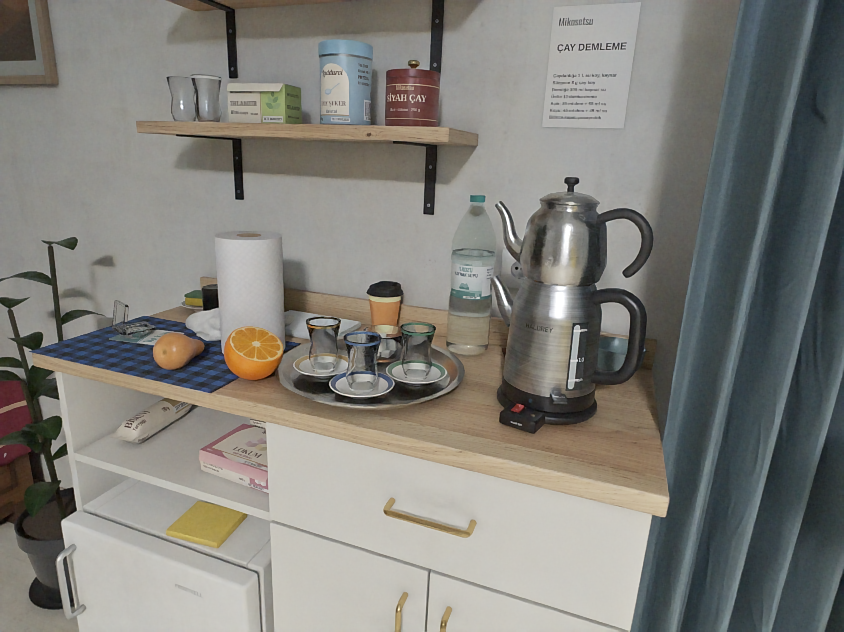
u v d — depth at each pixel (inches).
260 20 46.97
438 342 45.96
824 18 24.89
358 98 39.71
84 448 43.97
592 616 29.18
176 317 49.78
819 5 25.36
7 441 52.99
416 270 47.52
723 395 26.93
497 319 45.24
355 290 50.23
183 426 48.10
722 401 27.04
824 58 24.58
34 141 60.24
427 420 32.19
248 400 33.80
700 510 28.91
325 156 47.95
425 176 44.88
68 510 60.57
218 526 41.23
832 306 25.74
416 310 47.70
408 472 31.17
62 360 39.08
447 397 35.41
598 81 38.69
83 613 43.98
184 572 37.98
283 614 37.99
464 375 39.15
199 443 45.43
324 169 48.30
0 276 68.14
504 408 32.16
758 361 28.18
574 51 38.77
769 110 24.67
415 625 33.85
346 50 38.42
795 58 22.81
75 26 54.28
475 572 31.22
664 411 42.86
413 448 30.08
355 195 47.84
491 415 33.16
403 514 30.56
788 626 30.77
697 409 30.30
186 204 54.81
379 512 32.66
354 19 44.01
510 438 30.49
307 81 46.81
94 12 53.03
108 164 57.20
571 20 38.35
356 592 34.96
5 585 61.12
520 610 30.75
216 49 49.22
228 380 36.48
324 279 51.14
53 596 58.34
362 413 32.72
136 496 45.24
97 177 58.21
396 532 32.57
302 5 45.29
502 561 30.37
